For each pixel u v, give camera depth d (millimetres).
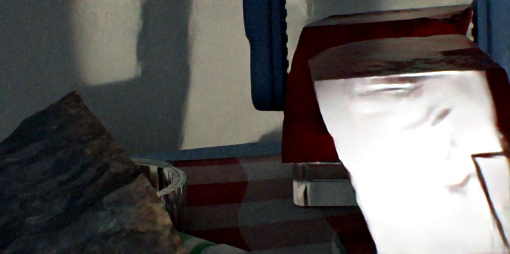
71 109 320
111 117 573
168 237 257
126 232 250
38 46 559
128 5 565
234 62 581
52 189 271
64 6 558
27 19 556
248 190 425
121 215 248
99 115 571
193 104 580
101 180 266
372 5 591
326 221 384
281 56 393
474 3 387
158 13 569
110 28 565
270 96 394
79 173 276
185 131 582
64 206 260
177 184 379
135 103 574
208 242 325
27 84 561
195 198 418
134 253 256
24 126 330
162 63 573
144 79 573
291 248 358
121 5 564
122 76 570
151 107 576
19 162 294
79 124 305
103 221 245
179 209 376
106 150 279
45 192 270
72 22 560
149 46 570
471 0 602
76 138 297
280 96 394
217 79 580
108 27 565
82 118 309
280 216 392
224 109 584
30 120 331
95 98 569
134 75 571
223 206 407
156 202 252
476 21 388
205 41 576
